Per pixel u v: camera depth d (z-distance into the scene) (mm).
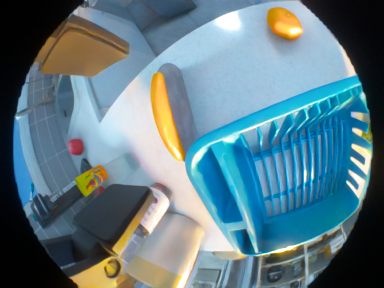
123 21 596
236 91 176
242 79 165
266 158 199
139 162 306
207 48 160
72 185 418
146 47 792
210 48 159
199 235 302
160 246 231
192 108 210
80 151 385
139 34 767
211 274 2620
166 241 246
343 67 60
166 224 300
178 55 178
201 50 164
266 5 82
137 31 754
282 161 189
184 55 176
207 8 642
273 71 142
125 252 308
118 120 278
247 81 164
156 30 869
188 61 179
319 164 158
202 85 189
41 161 346
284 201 215
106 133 315
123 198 51
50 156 422
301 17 61
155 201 248
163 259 199
